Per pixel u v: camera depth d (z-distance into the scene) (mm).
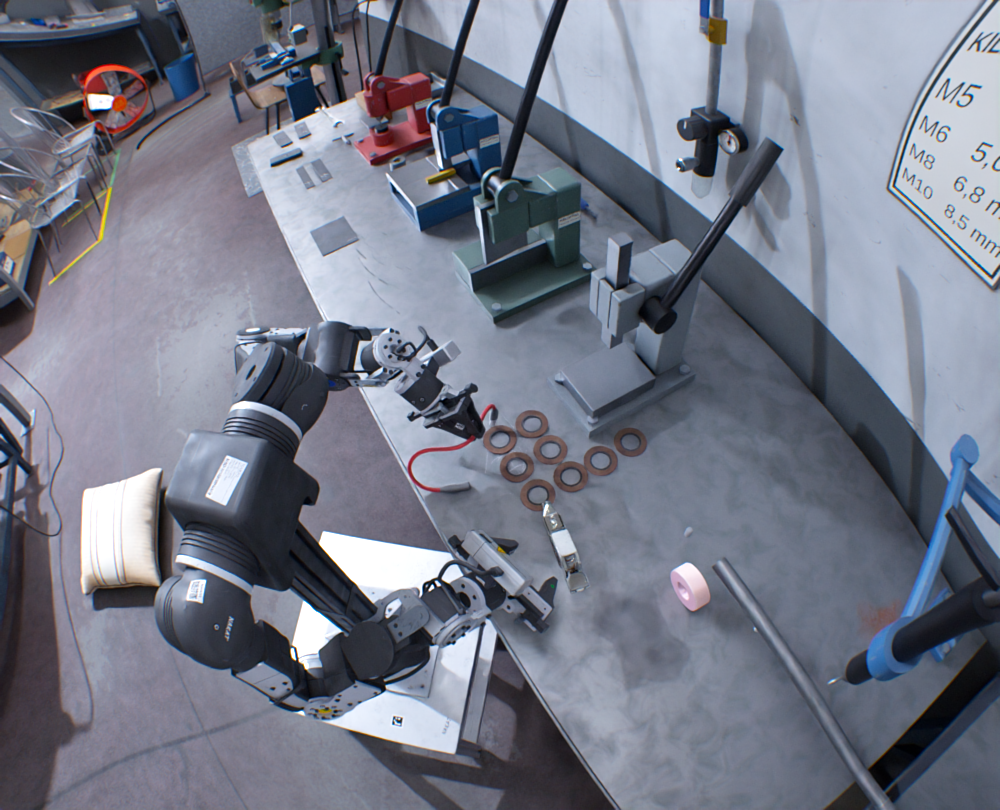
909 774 667
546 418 1060
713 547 915
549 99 1383
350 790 1453
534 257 1218
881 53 523
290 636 1727
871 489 936
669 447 1015
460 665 1216
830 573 867
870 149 640
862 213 737
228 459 609
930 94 498
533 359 1132
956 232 563
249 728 1555
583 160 1413
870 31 520
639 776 734
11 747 1462
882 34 511
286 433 686
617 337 947
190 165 3384
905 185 611
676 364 1070
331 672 696
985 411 640
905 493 906
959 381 680
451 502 991
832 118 673
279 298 2501
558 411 1068
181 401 2249
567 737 814
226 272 2646
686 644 838
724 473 981
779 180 875
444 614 669
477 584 728
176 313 2538
